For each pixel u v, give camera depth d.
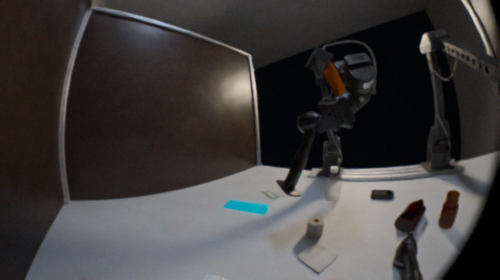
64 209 0.275
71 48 0.441
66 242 0.150
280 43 2.510
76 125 0.445
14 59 0.124
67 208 0.289
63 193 0.325
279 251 0.219
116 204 0.429
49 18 0.220
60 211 0.254
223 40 2.428
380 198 0.244
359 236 0.162
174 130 0.726
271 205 0.456
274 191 0.572
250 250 0.241
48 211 0.189
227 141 0.924
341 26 1.789
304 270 0.141
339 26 1.800
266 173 0.848
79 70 0.484
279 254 0.209
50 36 0.253
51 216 0.194
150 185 0.585
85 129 0.467
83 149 0.444
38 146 0.225
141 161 0.590
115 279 0.115
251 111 1.129
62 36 0.332
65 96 0.419
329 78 0.282
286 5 1.564
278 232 0.293
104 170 0.478
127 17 0.654
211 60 0.975
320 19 1.730
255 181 0.736
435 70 0.168
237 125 1.006
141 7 1.498
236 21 1.938
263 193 0.572
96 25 0.548
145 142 0.623
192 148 0.766
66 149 0.396
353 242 0.155
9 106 0.120
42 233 0.120
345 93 0.251
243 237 0.297
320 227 0.228
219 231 0.334
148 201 0.506
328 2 1.373
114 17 0.612
